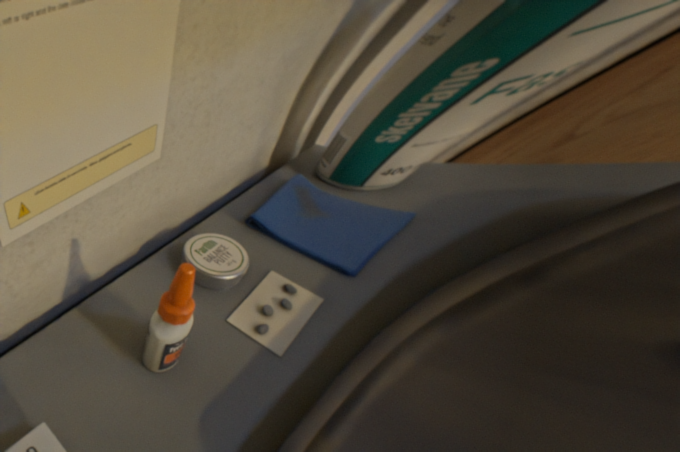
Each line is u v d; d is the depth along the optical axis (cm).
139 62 21.1
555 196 34.5
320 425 20.2
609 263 29.8
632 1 29.5
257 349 25.8
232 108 30.7
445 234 32.4
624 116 115.3
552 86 107.7
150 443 22.0
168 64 22.7
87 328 28.2
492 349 25.4
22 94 17.7
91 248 29.5
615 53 104.9
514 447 22.1
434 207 34.8
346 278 29.6
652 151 116.5
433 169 38.6
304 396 23.2
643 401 24.2
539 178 36.1
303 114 41.4
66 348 27.2
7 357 27.0
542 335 26.2
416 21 39.1
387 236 32.1
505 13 30.0
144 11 19.2
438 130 33.2
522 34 30.0
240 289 29.7
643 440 23.0
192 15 21.6
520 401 23.5
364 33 37.6
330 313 27.4
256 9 25.1
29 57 16.8
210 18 22.8
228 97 29.3
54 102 19.1
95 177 24.6
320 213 34.8
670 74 112.3
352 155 36.0
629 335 26.4
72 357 26.6
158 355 23.5
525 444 22.2
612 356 25.6
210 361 25.5
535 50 30.4
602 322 26.9
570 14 29.6
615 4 29.5
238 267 29.1
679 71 112.0
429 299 25.6
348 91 41.7
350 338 25.8
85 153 22.7
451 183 36.8
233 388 24.0
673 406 24.1
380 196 36.5
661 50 111.6
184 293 20.0
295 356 25.1
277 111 36.7
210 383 24.4
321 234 32.7
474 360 24.9
